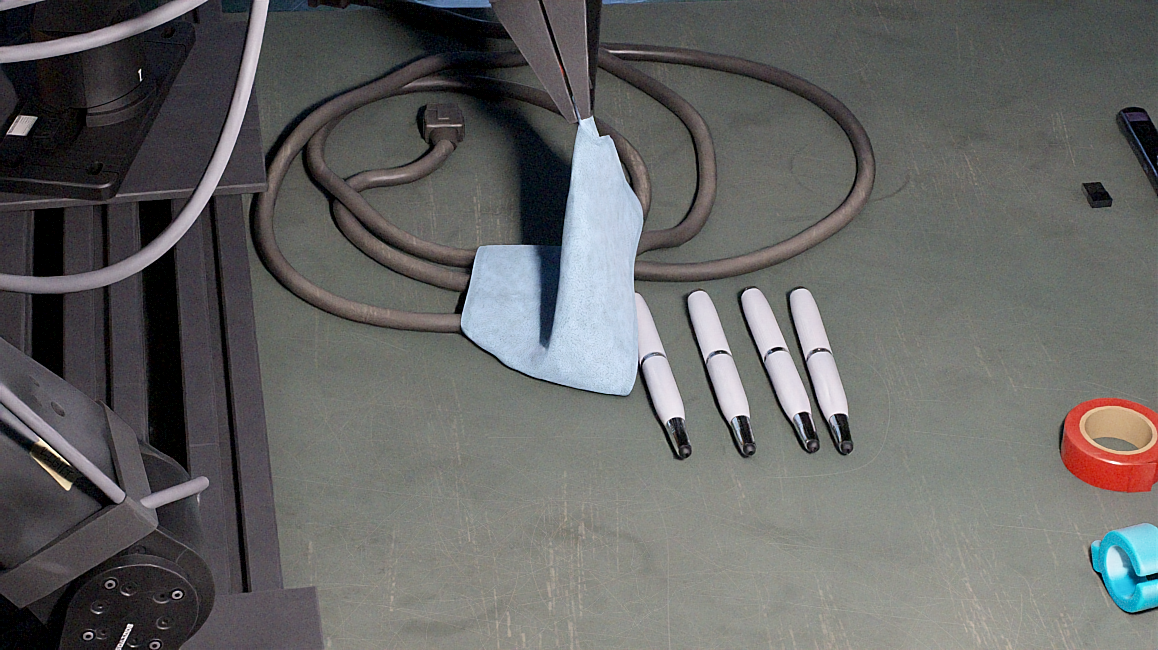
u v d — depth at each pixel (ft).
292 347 4.280
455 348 4.288
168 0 5.021
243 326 4.106
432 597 3.764
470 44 5.163
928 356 4.297
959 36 5.234
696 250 4.552
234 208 4.397
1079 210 4.689
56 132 4.450
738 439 4.049
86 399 2.976
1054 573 3.839
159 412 4.124
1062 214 4.677
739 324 4.363
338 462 4.026
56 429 2.851
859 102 5.001
